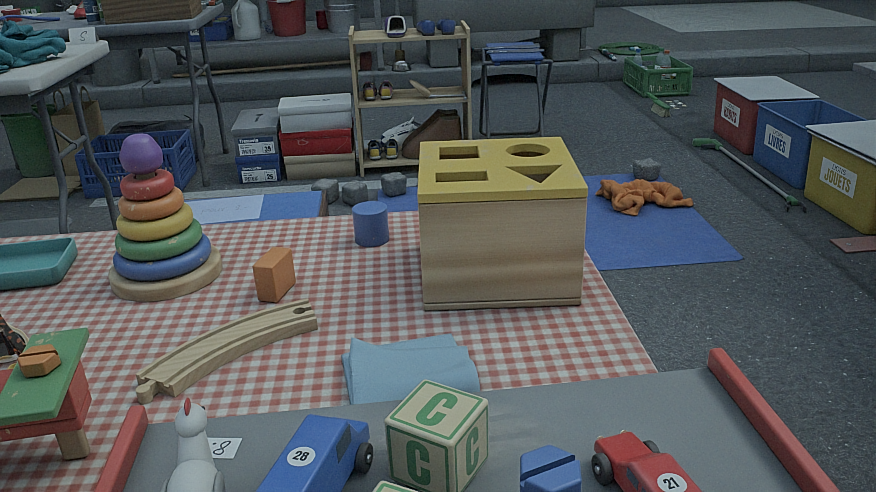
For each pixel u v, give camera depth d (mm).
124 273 712
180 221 717
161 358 597
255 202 2400
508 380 575
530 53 3218
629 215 2676
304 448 288
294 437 294
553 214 634
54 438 526
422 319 664
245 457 333
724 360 369
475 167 680
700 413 350
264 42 4478
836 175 2576
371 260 778
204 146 3482
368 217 792
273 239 836
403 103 3043
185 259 719
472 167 680
